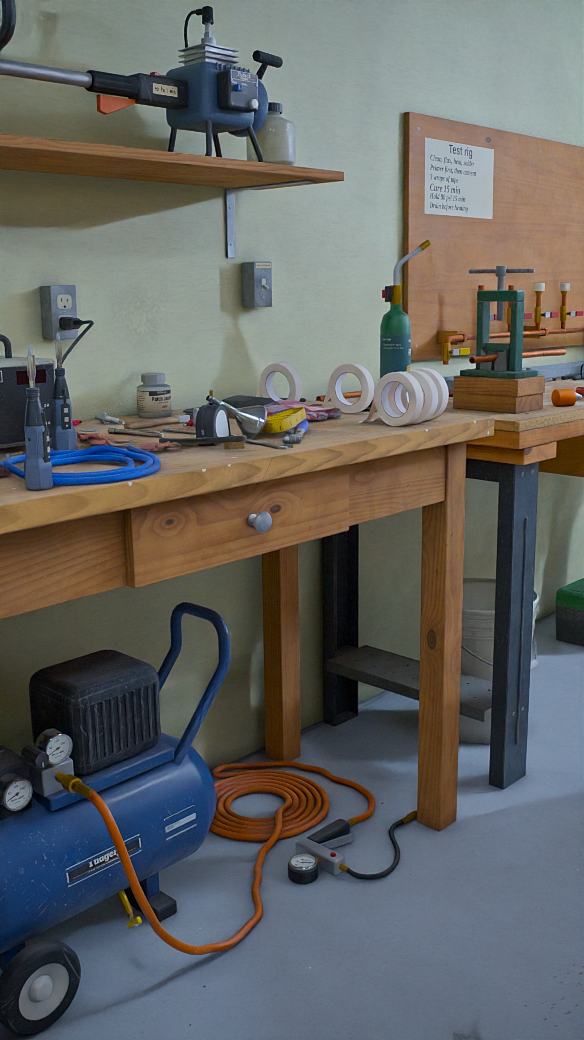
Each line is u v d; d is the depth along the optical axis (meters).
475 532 3.182
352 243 2.569
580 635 3.277
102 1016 1.615
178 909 1.903
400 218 2.696
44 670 1.723
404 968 1.726
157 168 1.844
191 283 2.203
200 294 2.226
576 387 2.813
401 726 2.701
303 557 2.599
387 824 2.202
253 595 2.483
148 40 2.030
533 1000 1.639
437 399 1.897
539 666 3.115
